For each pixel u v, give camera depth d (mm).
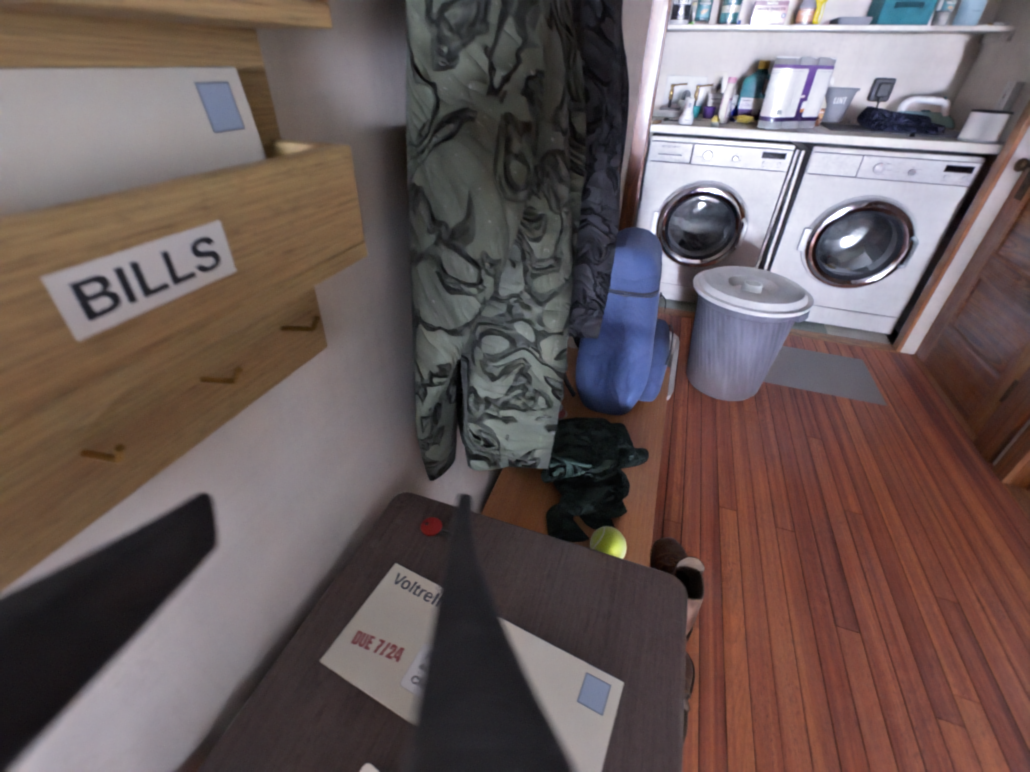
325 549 478
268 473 378
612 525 927
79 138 202
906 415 1976
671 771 345
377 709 373
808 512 1536
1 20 177
